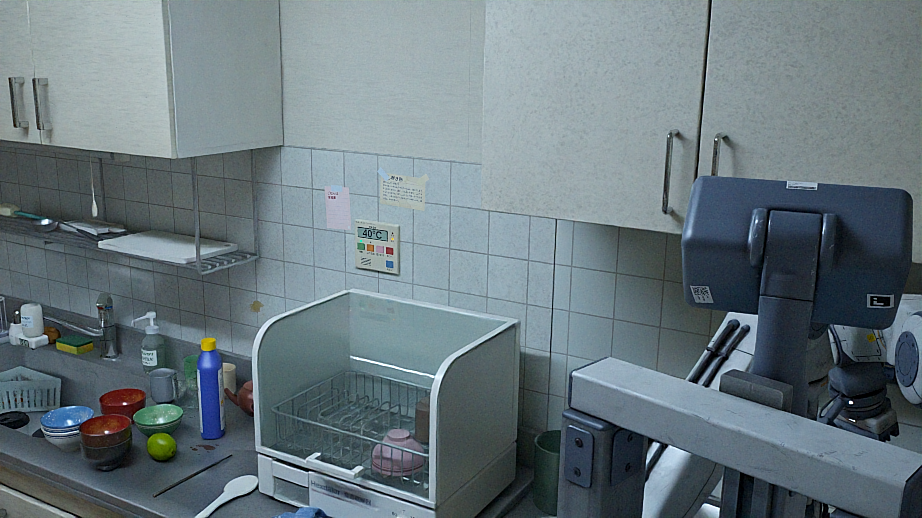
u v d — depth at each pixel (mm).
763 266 588
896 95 1150
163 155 1865
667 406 581
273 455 1759
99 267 2617
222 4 1919
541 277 1863
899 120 1154
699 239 608
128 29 1842
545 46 1386
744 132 1257
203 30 1881
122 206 2508
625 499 655
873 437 1114
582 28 1349
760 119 1242
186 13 1835
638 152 1343
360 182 2057
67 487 1883
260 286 2292
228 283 2351
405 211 2008
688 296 662
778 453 529
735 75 1248
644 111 1326
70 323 2451
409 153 1978
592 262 1799
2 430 2095
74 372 2603
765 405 582
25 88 2057
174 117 1850
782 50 1209
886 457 510
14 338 2305
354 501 1675
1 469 2072
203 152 1929
